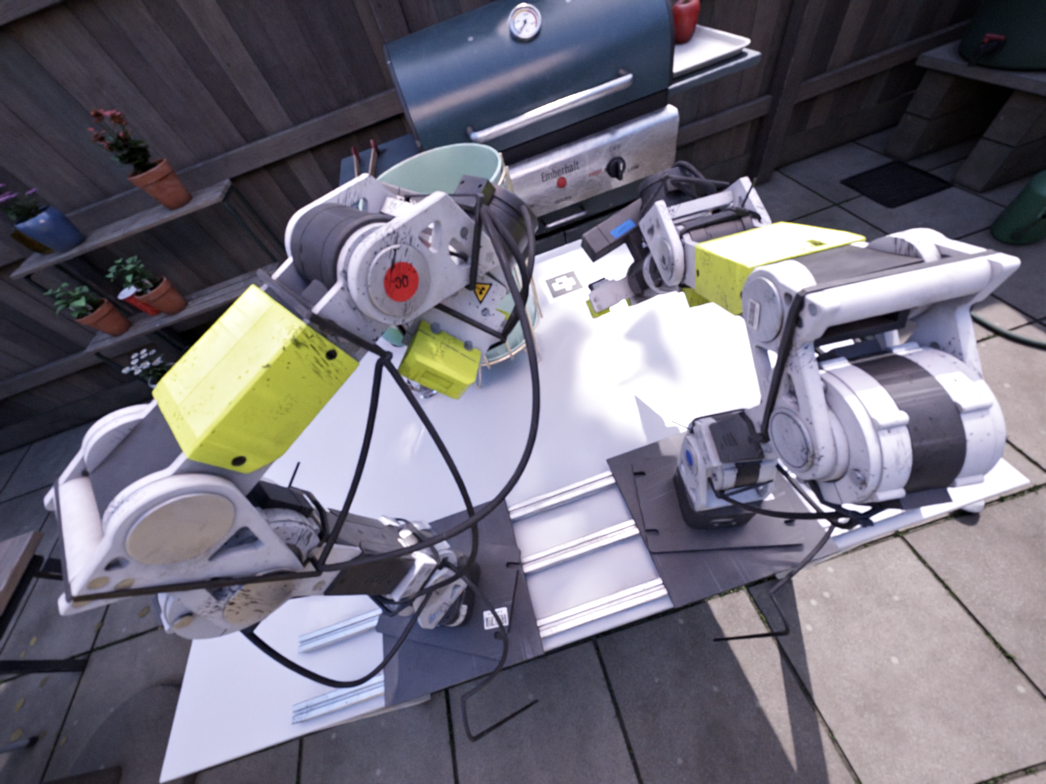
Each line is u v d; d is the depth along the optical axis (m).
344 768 1.025
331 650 0.515
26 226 1.237
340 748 1.052
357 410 0.764
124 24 1.148
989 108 1.783
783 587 1.032
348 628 0.511
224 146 1.428
